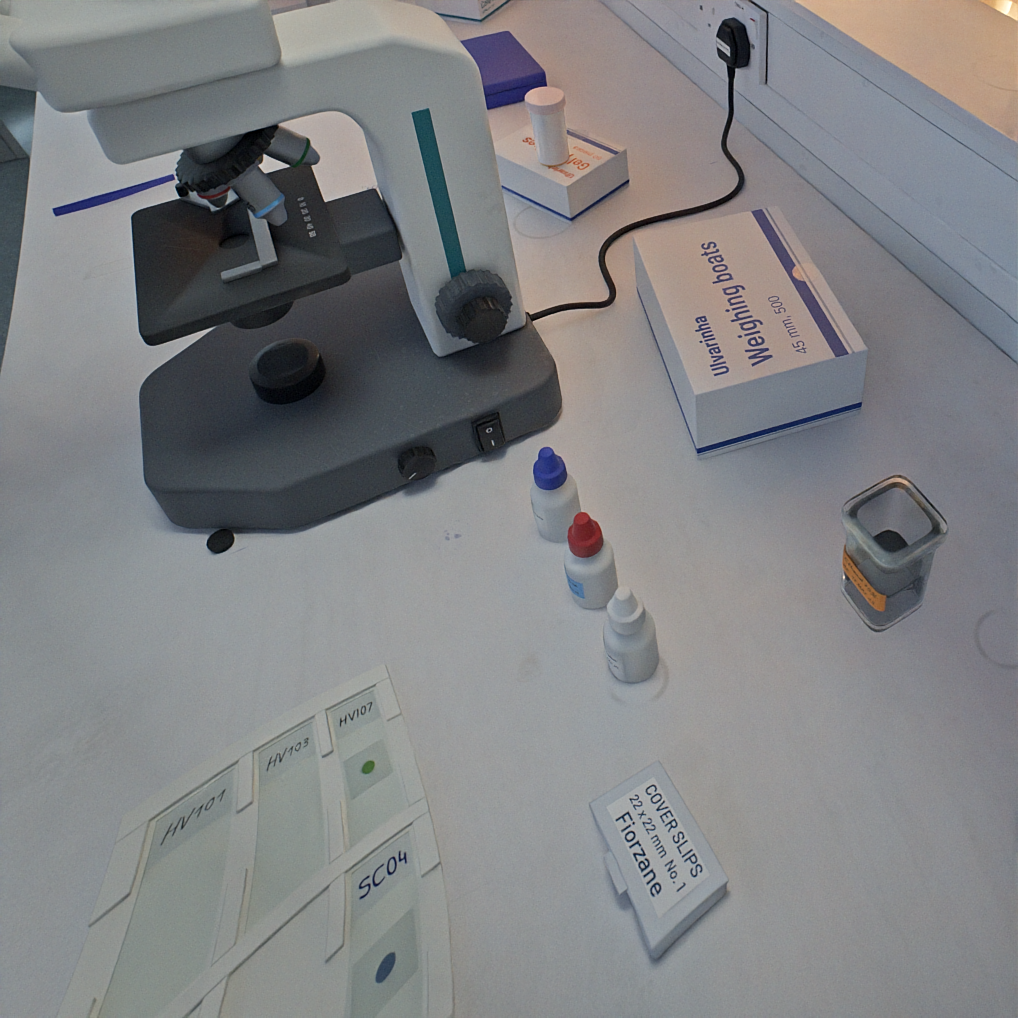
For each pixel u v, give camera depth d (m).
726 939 0.442
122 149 0.490
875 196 0.901
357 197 0.656
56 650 0.557
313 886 0.457
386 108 0.571
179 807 0.488
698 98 1.155
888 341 0.806
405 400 0.663
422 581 0.598
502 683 0.544
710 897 0.442
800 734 0.527
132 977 0.451
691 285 0.746
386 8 0.590
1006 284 0.770
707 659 0.565
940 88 0.729
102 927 0.464
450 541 0.625
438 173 0.615
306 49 0.532
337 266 0.577
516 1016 0.425
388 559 0.610
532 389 0.679
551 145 0.910
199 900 0.463
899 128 0.834
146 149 0.497
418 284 0.653
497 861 0.464
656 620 0.585
